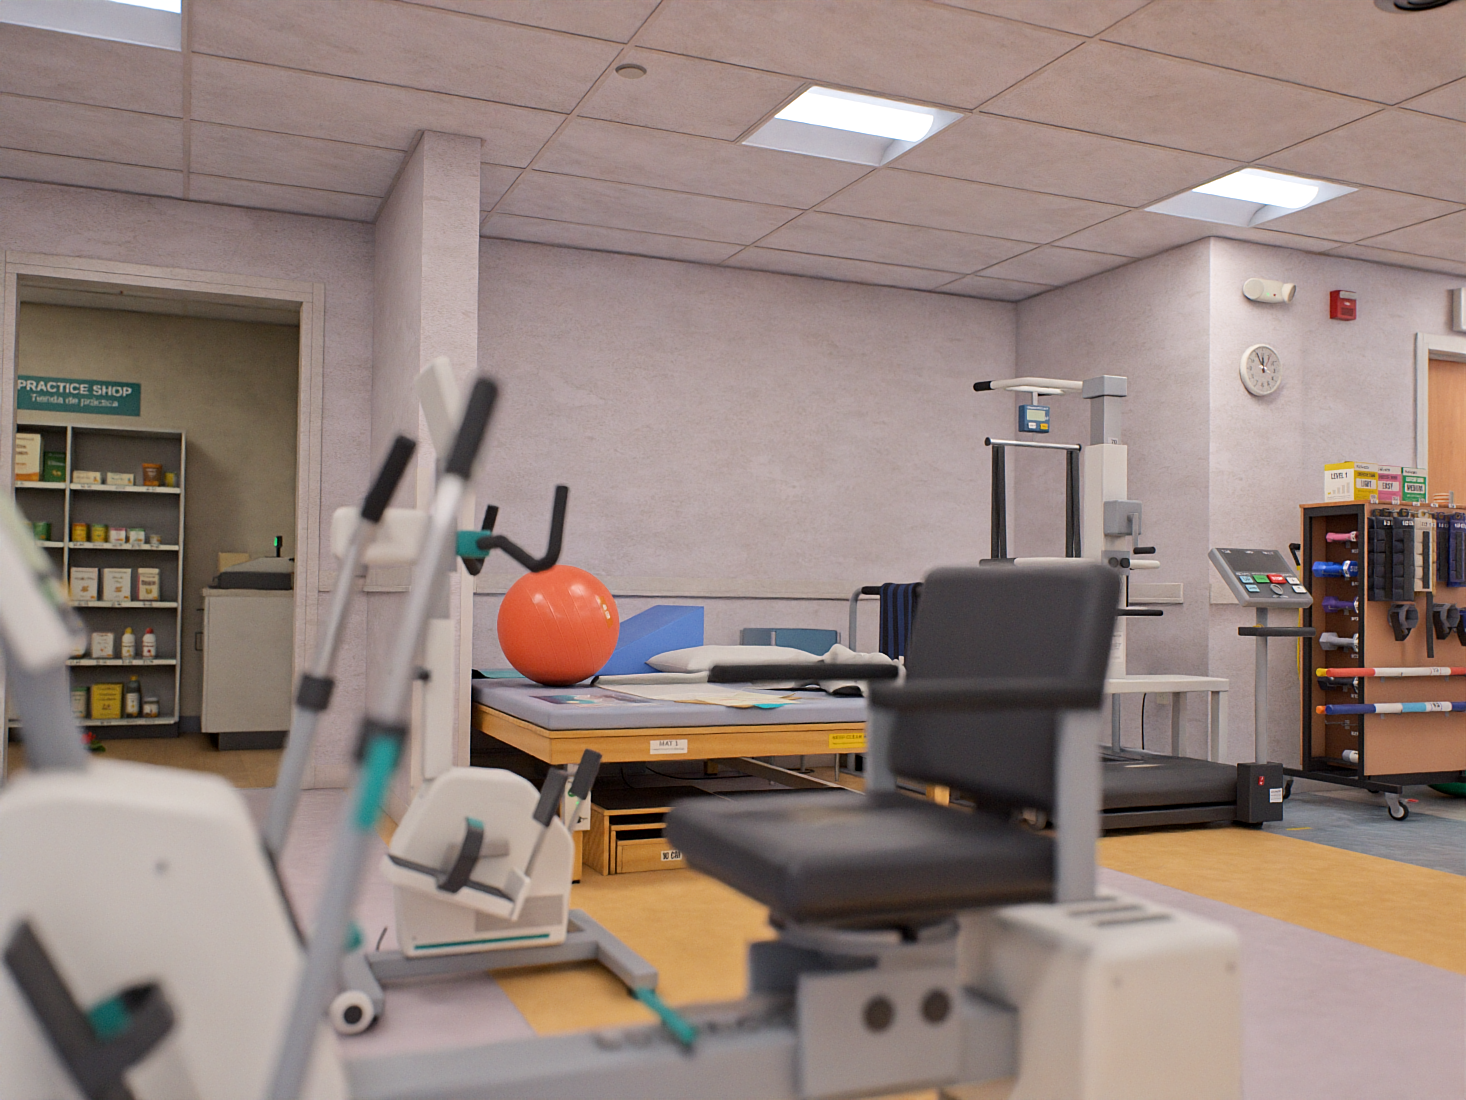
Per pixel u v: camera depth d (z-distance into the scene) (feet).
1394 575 17.025
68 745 4.636
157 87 13.746
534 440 19.561
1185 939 5.816
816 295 21.492
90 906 4.404
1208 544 18.583
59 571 24.292
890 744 6.848
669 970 9.608
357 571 6.155
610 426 20.040
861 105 14.370
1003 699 5.193
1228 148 15.129
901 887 5.219
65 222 17.112
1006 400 22.949
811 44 12.451
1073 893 5.384
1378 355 20.051
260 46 12.683
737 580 20.789
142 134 15.180
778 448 21.168
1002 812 6.190
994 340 22.870
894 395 22.048
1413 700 17.549
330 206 17.907
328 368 18.398
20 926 4.101
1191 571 18.883
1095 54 12.586
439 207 14.922
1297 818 16.862
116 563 24.676
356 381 18.548
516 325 19.482
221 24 12.202
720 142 15.124
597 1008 8.700
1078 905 6.332
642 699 13.686
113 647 23.762
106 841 4.426
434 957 9.129
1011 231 18.644
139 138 15.316
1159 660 19.472
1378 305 20.069
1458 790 18.659
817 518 21.428
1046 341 22.215
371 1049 7.859
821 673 6.749
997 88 13.455
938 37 12.256
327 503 18.361
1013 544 22.955
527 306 19.554
